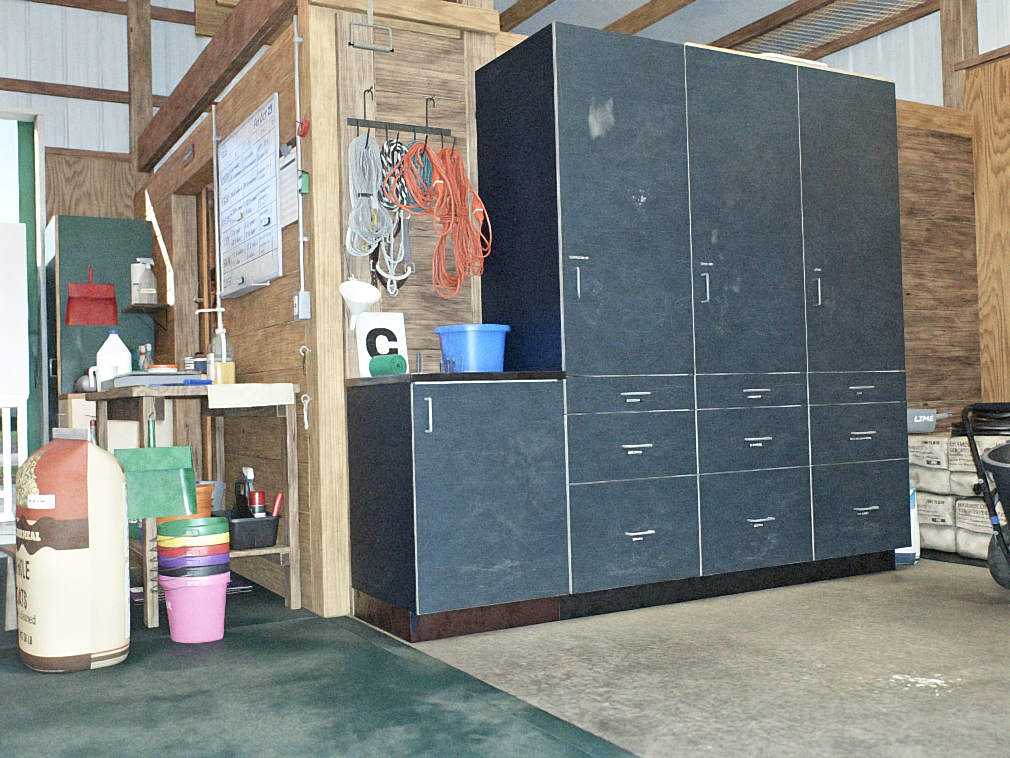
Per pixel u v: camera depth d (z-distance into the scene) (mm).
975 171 5539
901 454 4332
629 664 2980
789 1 6749
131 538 4329
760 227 3986
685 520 3765
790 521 4015
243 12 4695
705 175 3860
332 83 3830
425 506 3268
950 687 2661
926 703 2532
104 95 7113
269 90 4254
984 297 5504
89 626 3088
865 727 2366
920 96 6050
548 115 3598
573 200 3569
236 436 4804
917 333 5290
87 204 6945
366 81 3854
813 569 4183
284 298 4122
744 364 3925
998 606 3620
